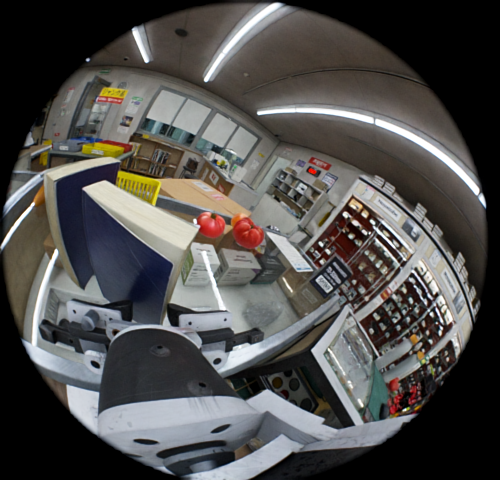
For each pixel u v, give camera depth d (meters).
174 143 2.480
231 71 0.929
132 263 0.077
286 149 3.189
